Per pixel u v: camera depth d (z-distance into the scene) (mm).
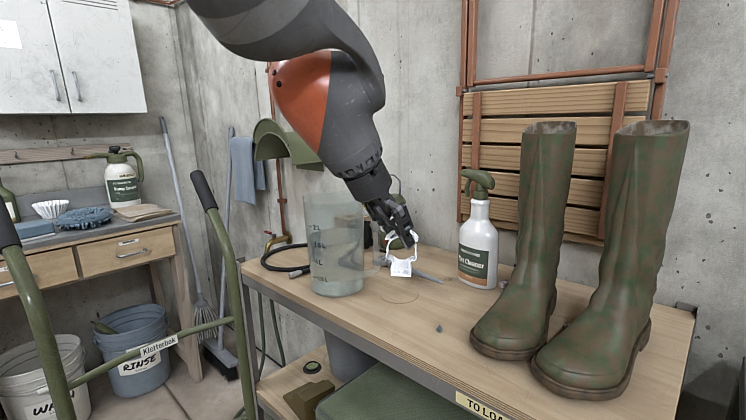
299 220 1642
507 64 894
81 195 1882
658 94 680
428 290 857
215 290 2508
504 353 584
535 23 834
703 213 701
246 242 2044
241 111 1799
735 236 677
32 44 1502
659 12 656
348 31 459
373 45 1162
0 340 1767
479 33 925
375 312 766
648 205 545
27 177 1748
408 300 813
